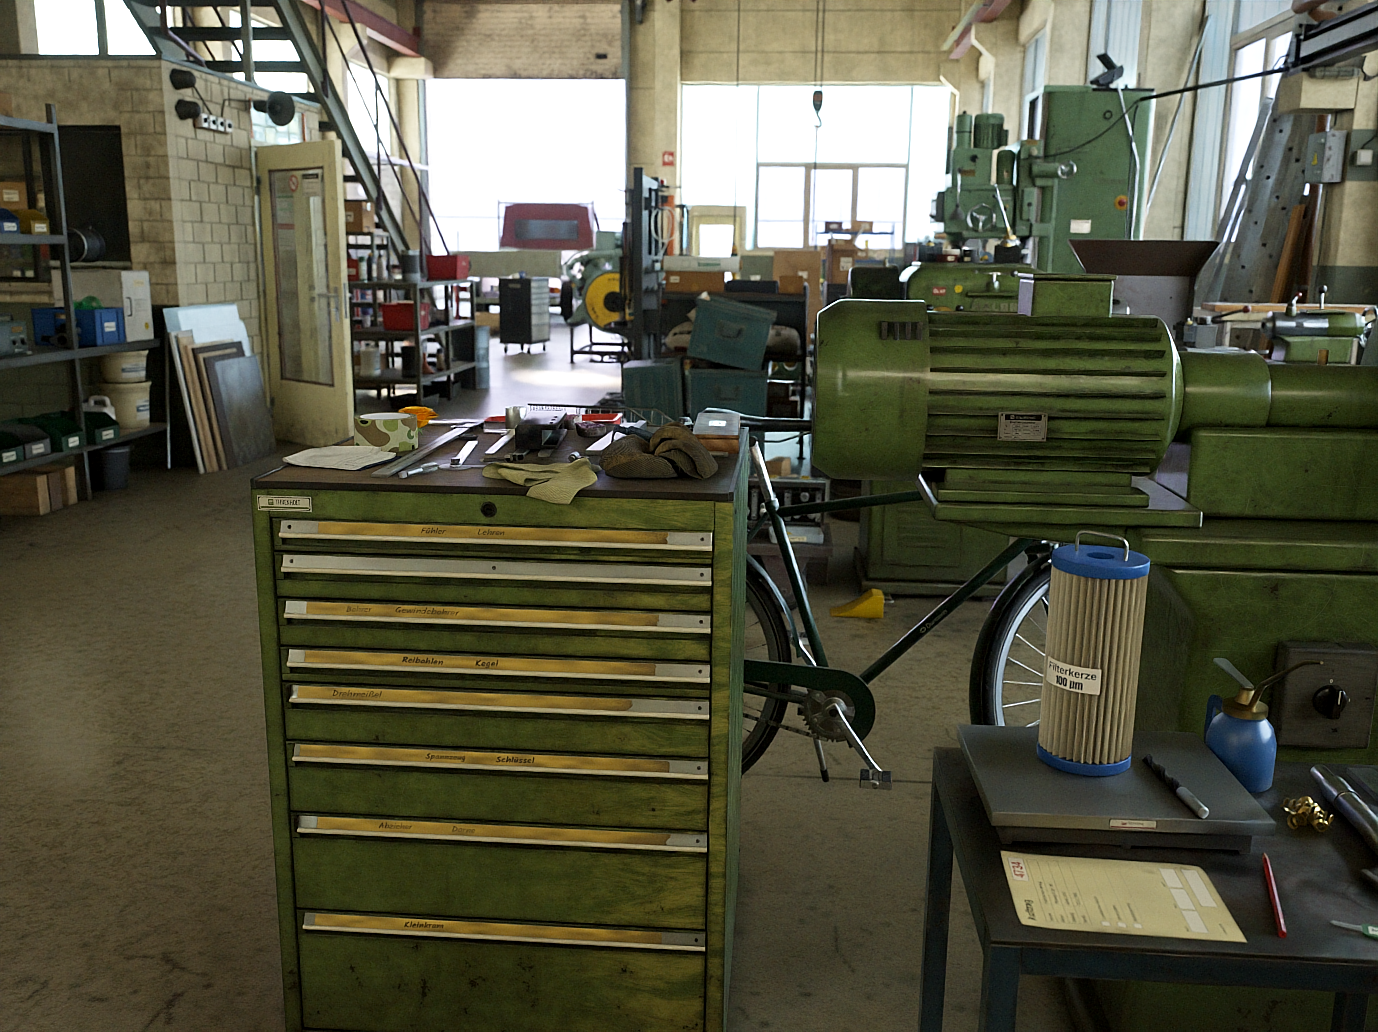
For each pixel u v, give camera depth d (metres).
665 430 1.932
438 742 1.934
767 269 22.700
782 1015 2.194
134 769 3.188
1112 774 1.401
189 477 7.228
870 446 1.917
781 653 2.933
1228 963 1.131
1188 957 1.133
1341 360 4.736
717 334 7.199
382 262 10.385
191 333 7.390
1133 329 1.908
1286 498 1.924
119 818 2.915
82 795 3.034
